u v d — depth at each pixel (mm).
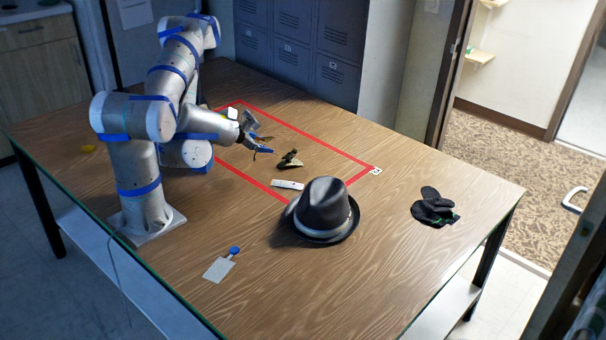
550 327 1698
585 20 2942
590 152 3333
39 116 1986
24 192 2728
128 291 1873
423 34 2243
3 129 1890
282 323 1181
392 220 1522
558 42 3100
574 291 1834
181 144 1374
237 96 2211
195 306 1214
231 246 1397
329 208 1404
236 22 2562
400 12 2127
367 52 2066
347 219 1474
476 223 1526
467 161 3178
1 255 2319
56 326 2000
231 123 1470
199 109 1400
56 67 2828
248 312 1205
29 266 2268
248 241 1417
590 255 1468
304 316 1201
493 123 3634
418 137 2513
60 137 1857
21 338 1946
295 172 1722
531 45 3224
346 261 1365
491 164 3159
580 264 1277
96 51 2829
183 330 1735
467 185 1696
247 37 2549
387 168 1766
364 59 2072
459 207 1590
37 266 2270
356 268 1344
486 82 3555
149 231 1399
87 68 3032
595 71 4586
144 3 2871
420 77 2352
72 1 2769
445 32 2162
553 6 3033
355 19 2007
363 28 1998
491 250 1851
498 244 1804
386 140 1933
